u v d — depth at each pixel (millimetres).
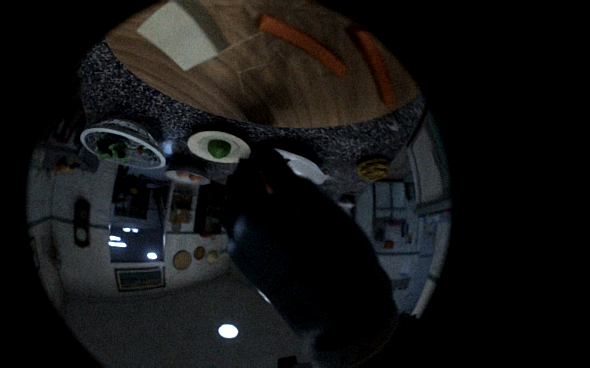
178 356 751
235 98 88
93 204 1219
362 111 58
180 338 1129
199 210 2888
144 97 101
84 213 1061
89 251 1072
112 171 1483
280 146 214
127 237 5131
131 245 4354
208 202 2835
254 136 196
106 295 1122
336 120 84
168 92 76
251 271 66
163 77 59
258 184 74
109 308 953
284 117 103
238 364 803
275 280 52
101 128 82
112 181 1502
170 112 141
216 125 176
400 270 946
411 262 744
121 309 1132
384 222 1534
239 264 75
